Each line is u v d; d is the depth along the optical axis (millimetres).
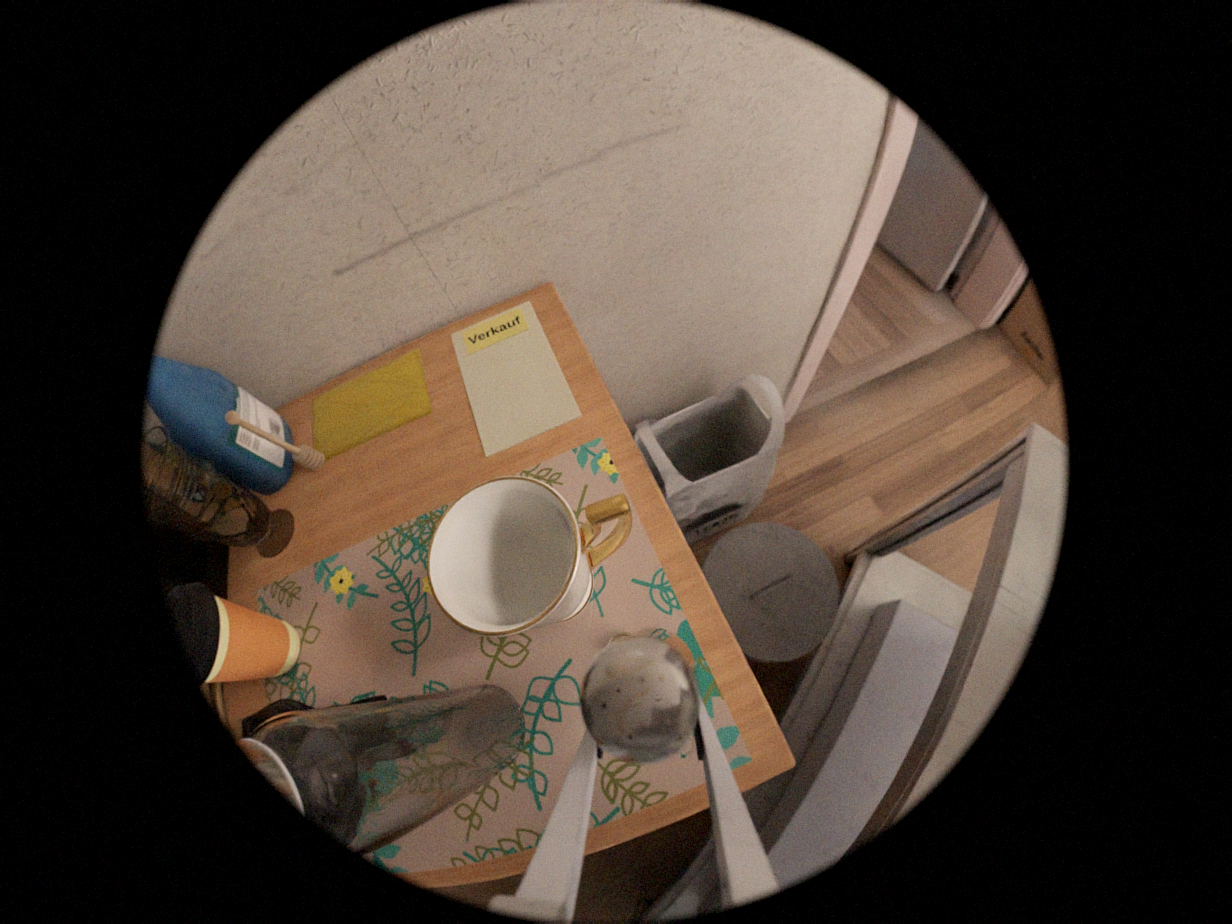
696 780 250
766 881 79
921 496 1024
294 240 332
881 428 1124
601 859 788
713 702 270
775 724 258
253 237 310
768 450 723
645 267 527
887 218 1334
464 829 253
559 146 361
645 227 475
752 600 740
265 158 261
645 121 368
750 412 825
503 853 243
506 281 466
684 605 301
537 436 384
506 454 381
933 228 1176
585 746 139
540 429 385
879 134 458
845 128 439
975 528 963
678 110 368
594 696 114
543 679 292
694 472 1129
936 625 682
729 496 831
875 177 512
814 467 1107
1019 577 348
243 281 337
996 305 1110
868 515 1028
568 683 289
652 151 397
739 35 313
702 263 558
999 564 369
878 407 1153
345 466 404
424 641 316
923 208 1173
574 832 101
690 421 847
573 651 298
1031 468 391
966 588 907
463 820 256
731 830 99
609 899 742
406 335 472
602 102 339
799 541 778
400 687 302
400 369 445
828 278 692
